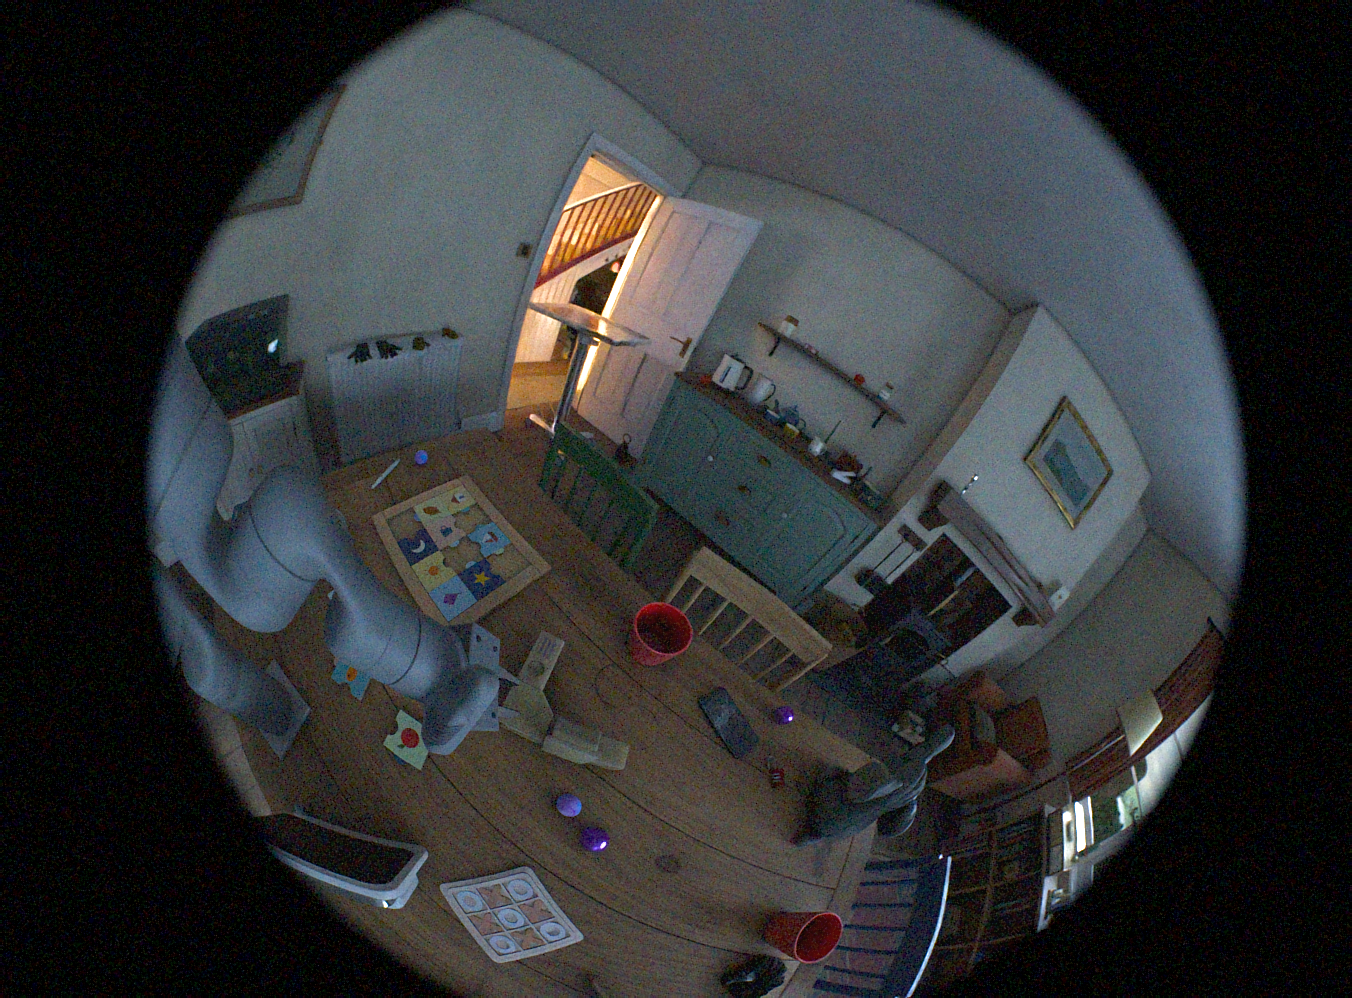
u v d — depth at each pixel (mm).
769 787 408
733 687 566
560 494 1793
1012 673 1463
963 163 365
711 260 1652
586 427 2501
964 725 1114
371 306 700
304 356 499
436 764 223
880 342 1497
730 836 311
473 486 616
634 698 467
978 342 1175
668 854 261
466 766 248
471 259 991
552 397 2614
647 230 1753
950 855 534
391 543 406
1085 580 1016
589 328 1440
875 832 807
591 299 3731
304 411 556
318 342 539
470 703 151
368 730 186
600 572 645
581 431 2420
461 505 563
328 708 157
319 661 189
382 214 443
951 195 580
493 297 1264
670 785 364
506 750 300
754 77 428
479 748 280
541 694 345
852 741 1281
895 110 321
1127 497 575
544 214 1101
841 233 1332
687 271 1752
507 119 488
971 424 1128
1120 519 629
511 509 645
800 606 1921
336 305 530
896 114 338
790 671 655
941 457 1293
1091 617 915
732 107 691
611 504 772
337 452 898
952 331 1243
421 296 904
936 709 1437
